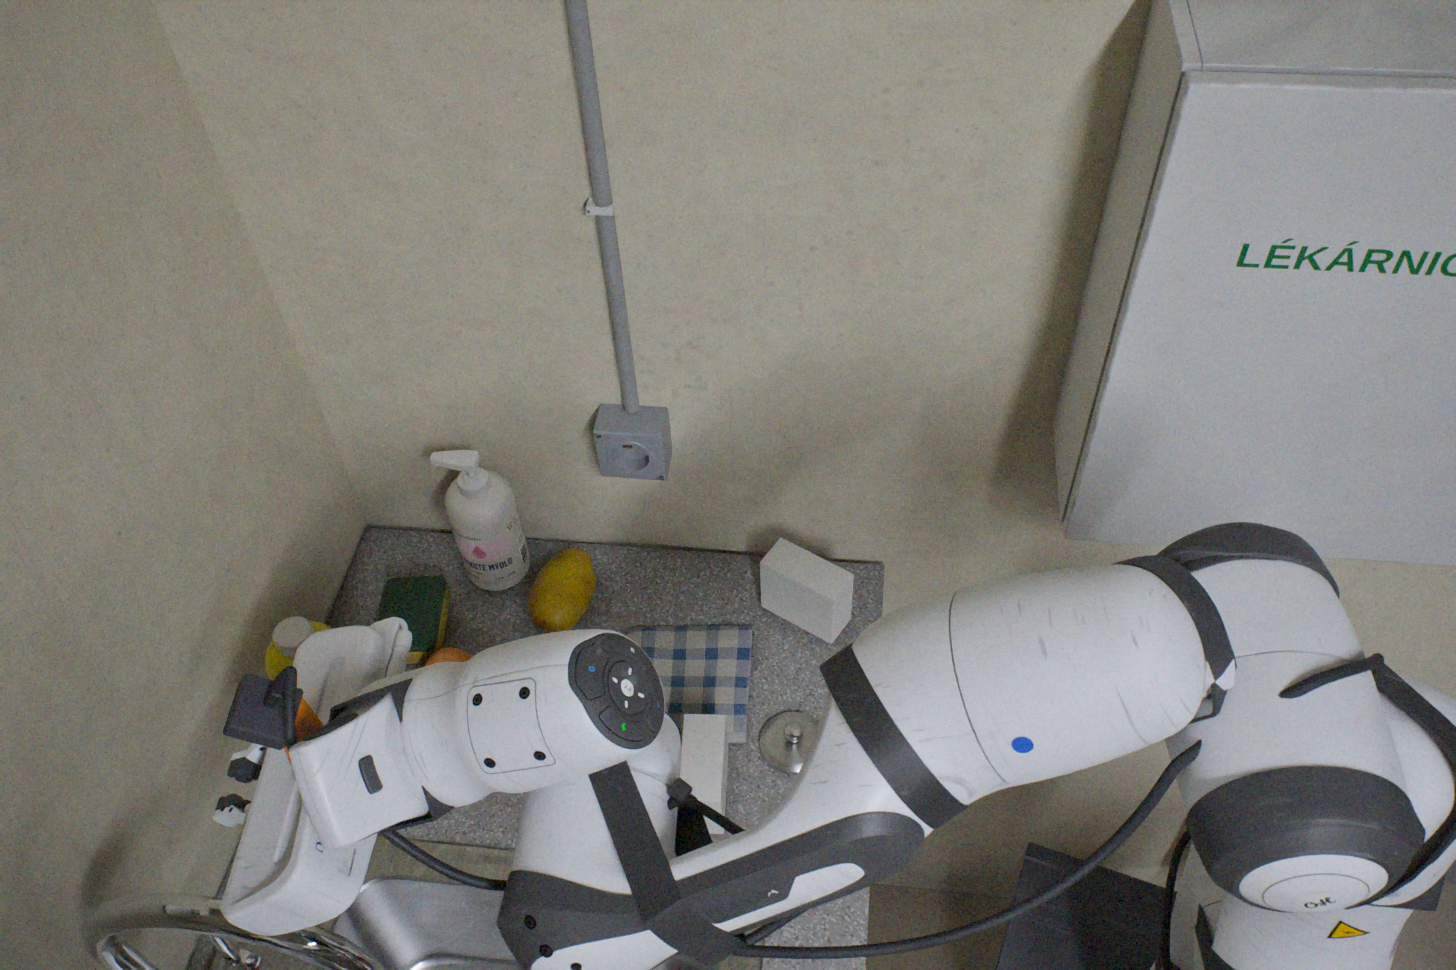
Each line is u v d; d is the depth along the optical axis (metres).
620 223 1.076
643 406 1.246
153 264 0.991
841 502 1.325
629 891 0.684
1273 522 1.040
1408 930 1.977
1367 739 0.609
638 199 1.054
